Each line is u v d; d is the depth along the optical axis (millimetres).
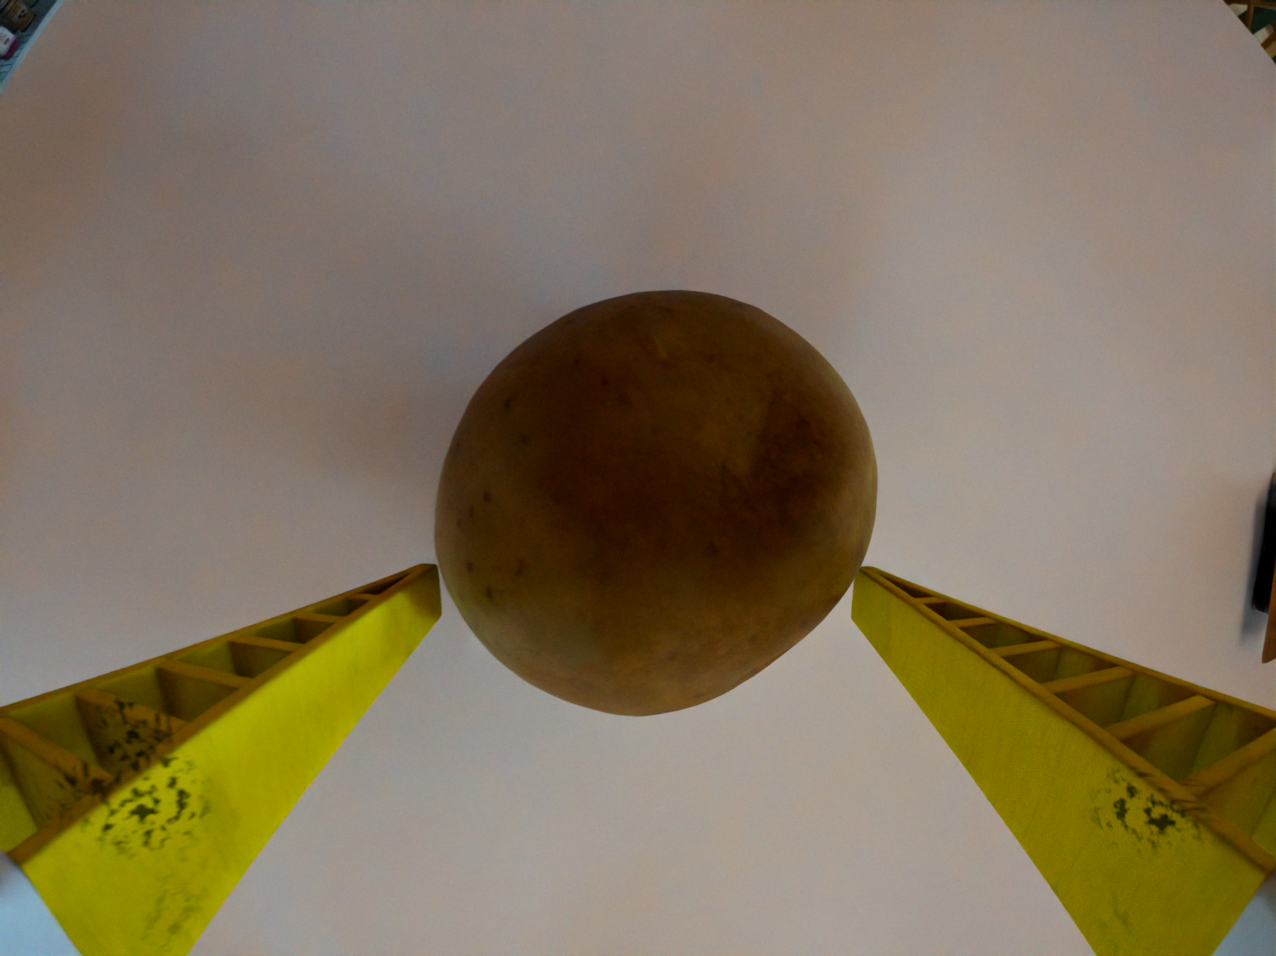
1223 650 182
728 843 162
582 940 158
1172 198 183
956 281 170
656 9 165
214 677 56
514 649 99
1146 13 190
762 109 167
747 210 166
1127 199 179
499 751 158
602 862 160
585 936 158
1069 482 173
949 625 81
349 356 157
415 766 156
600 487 91
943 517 169
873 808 166
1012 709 58
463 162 160
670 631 92
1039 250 174
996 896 170
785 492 95
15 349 144
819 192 167
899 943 167
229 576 153
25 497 144
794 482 95
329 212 156
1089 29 183
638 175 163
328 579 155
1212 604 181
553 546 92
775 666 164
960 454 169
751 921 163
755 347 104
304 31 156
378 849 154
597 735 160
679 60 165
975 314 171
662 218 164
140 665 54
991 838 170
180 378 152
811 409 101
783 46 168
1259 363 187
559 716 160
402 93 158
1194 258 183
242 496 153
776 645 100
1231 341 184
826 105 168
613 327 102
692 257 164
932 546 168
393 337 158
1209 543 180
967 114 173
